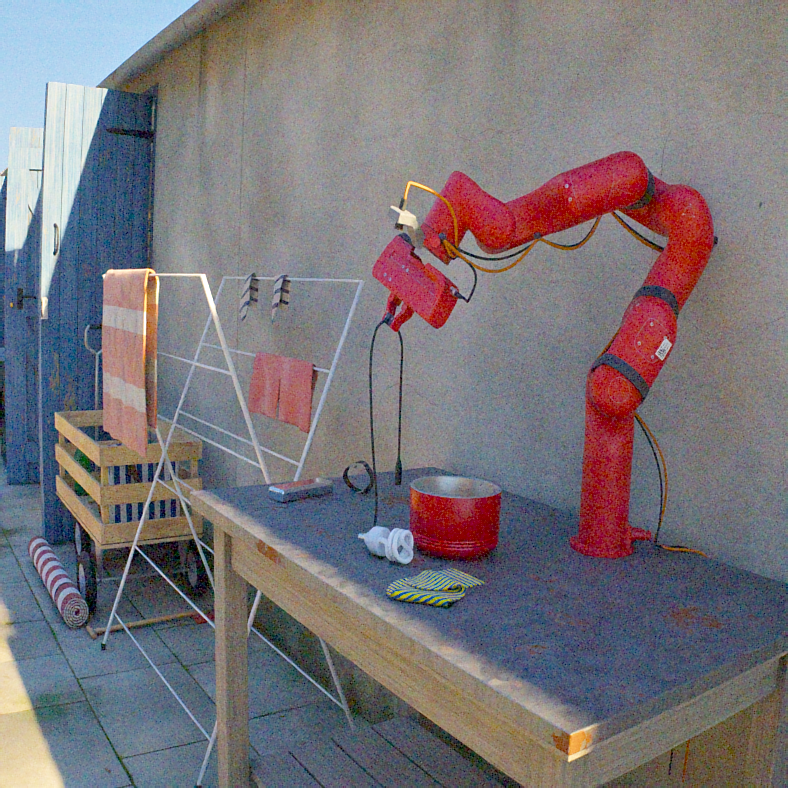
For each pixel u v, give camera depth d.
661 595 1.330
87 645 3.069
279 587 1.623
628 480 1.537
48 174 3.984
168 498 3.389
